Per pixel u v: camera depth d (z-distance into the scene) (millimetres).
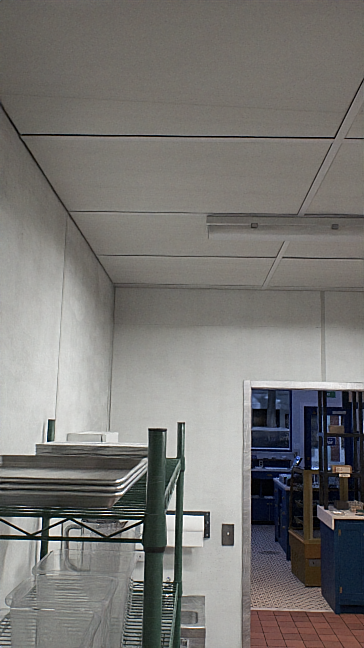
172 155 1743
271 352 3461
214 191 2012
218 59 1274
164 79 1354
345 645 5009
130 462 1272
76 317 2449
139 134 1622
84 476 1101
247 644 3194
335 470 6481
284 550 8523
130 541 783
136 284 3447
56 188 2018
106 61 1290
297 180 1904
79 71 1331
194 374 3450
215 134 1612
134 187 1993
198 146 1681
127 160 1784
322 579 6427
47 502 843
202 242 2601
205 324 3496
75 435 2303
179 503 1906
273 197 2054
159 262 2953
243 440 3369
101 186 1991
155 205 2158
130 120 1546
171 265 3007
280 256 2786
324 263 2903
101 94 1424
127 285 3490
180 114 1509
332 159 1741
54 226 2055
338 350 3454
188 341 3482
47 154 1756
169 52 1253
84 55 1271
